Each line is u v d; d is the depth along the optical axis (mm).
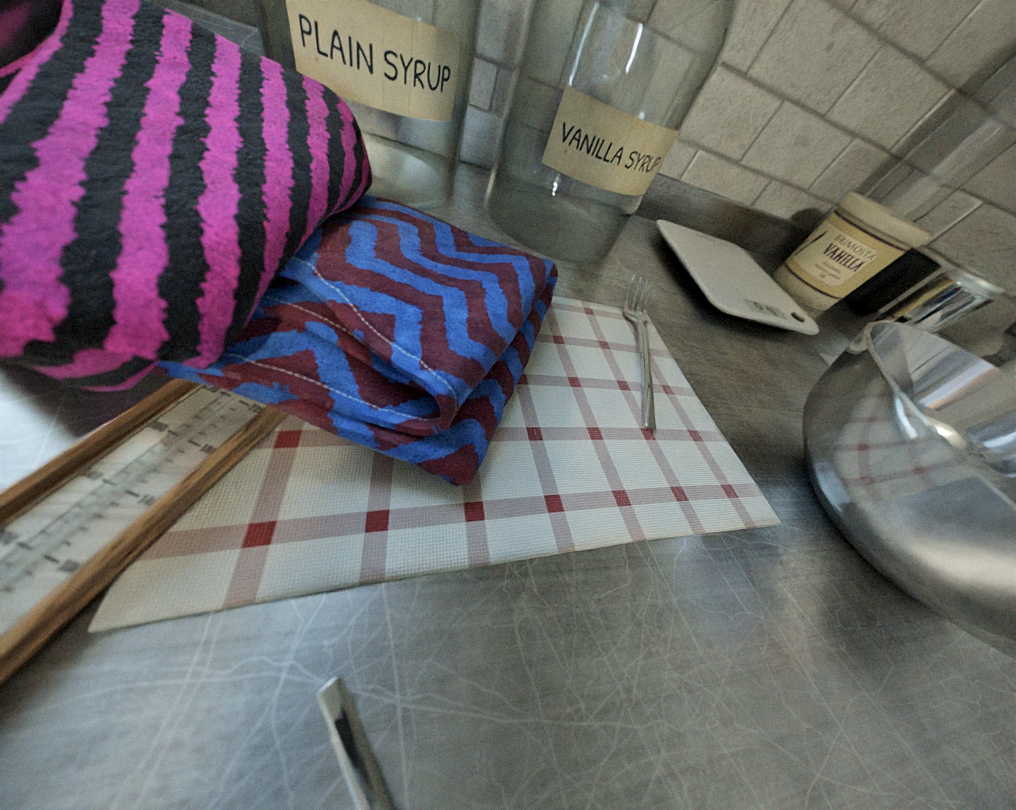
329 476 150
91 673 98
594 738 123
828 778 138
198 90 143
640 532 180
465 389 158
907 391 275
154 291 100
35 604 97
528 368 233
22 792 83
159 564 115
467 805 104
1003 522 133
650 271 405
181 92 138
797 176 515
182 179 118
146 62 139
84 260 92
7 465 120
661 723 132
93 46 132
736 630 164
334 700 105
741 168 497
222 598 115
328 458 154
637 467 207
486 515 160
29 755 87
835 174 519
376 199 237
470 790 106
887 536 173
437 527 150
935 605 171
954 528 147
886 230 419
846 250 452
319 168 164
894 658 181
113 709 95
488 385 189
